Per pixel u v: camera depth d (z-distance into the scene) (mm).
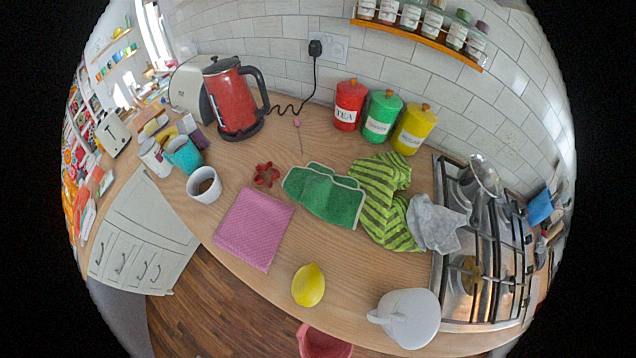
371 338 191
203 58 526
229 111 393
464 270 216
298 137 485
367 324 208
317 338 711
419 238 290
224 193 353
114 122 345
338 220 316
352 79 405
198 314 695
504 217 297
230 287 861
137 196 460
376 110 400
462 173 335
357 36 370
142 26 674
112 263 277
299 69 532
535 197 268
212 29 527
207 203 332
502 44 166
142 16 597
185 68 499
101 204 253
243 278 247
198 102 449
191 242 863
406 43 323
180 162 326
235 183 373
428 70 341
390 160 437
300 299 198
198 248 988
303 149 454
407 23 255
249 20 448
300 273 225
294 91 619
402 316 134
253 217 315
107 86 676
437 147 485
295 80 578
